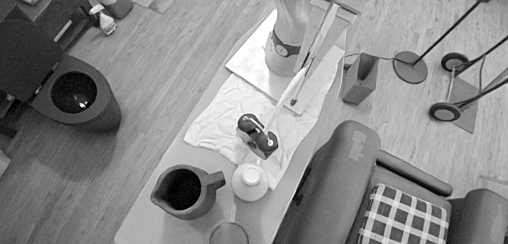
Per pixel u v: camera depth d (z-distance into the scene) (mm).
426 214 1044
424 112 1777
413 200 1061
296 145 763
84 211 1509
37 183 1547
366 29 1982
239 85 820
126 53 1855
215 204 705
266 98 809
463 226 1032
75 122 1247
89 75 1329
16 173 1560
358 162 1028
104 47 1867
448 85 1854
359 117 1750
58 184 1552
